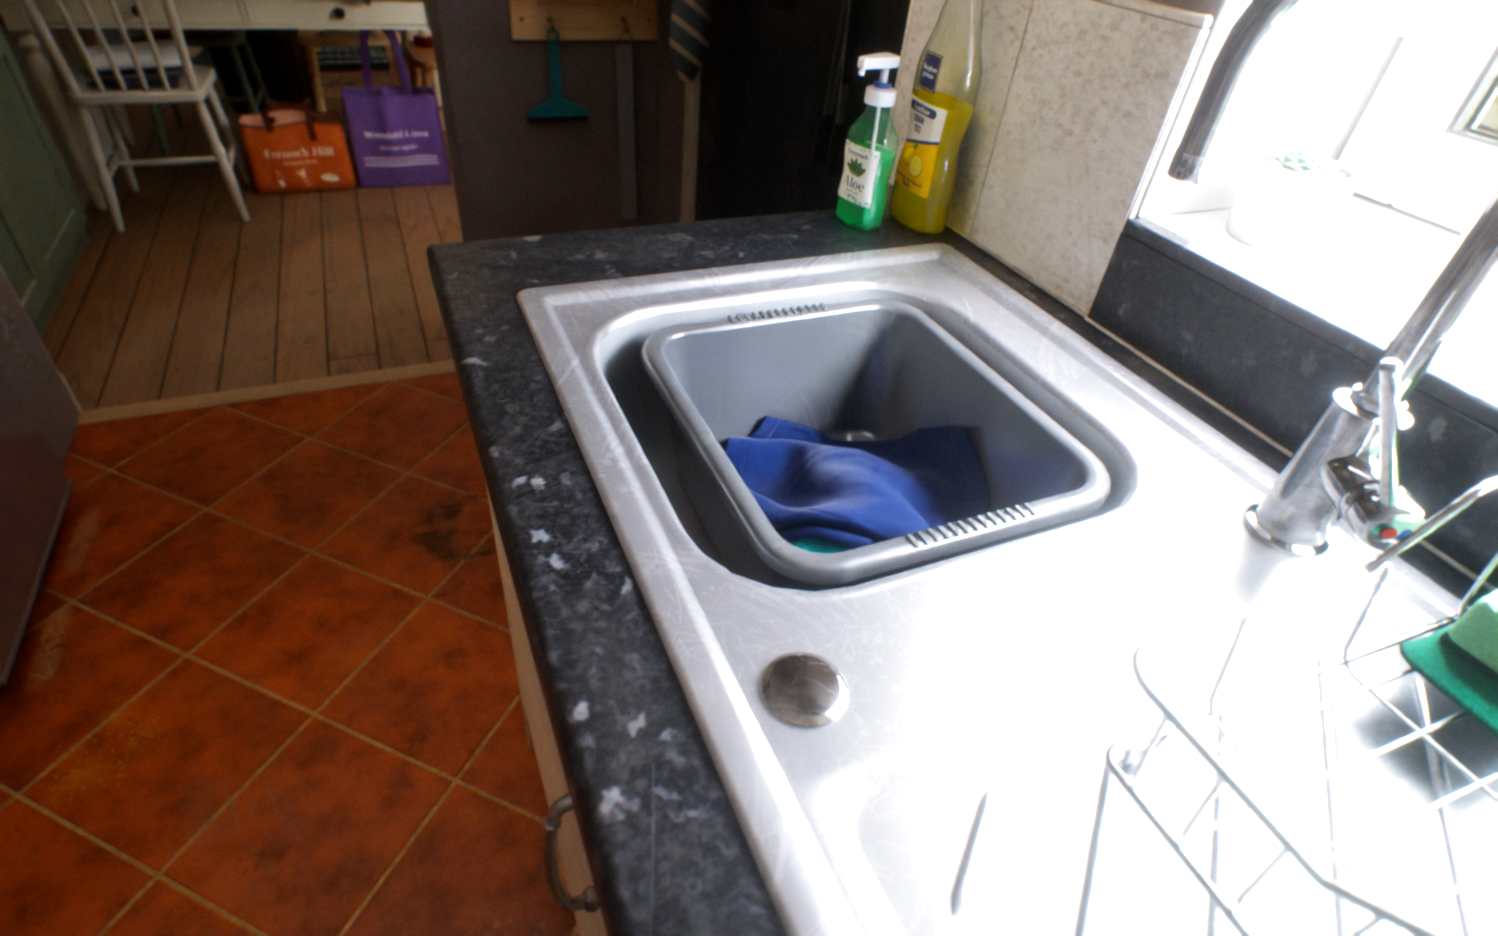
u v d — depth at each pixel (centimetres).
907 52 95.3
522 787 130.0
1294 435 60.9
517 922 114.0
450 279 74.0
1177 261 67.4
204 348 224.4
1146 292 70.6
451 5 156.9
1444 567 52.5
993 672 43.3
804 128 138.6
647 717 39.1
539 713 87.4
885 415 83.5
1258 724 42.6
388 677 144.4
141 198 301.5
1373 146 65.8
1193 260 65.8
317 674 143.9
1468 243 41.4
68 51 309.0
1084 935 33.3
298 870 117.3
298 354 225.6
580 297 73.2
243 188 316.5
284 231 288.3
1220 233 69.9
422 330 241.2
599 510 50.7
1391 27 62.7
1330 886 26.1
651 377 67.2
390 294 257.3
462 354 64.1
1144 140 68.2
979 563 49.9
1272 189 64.5
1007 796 38.2
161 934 109.5
